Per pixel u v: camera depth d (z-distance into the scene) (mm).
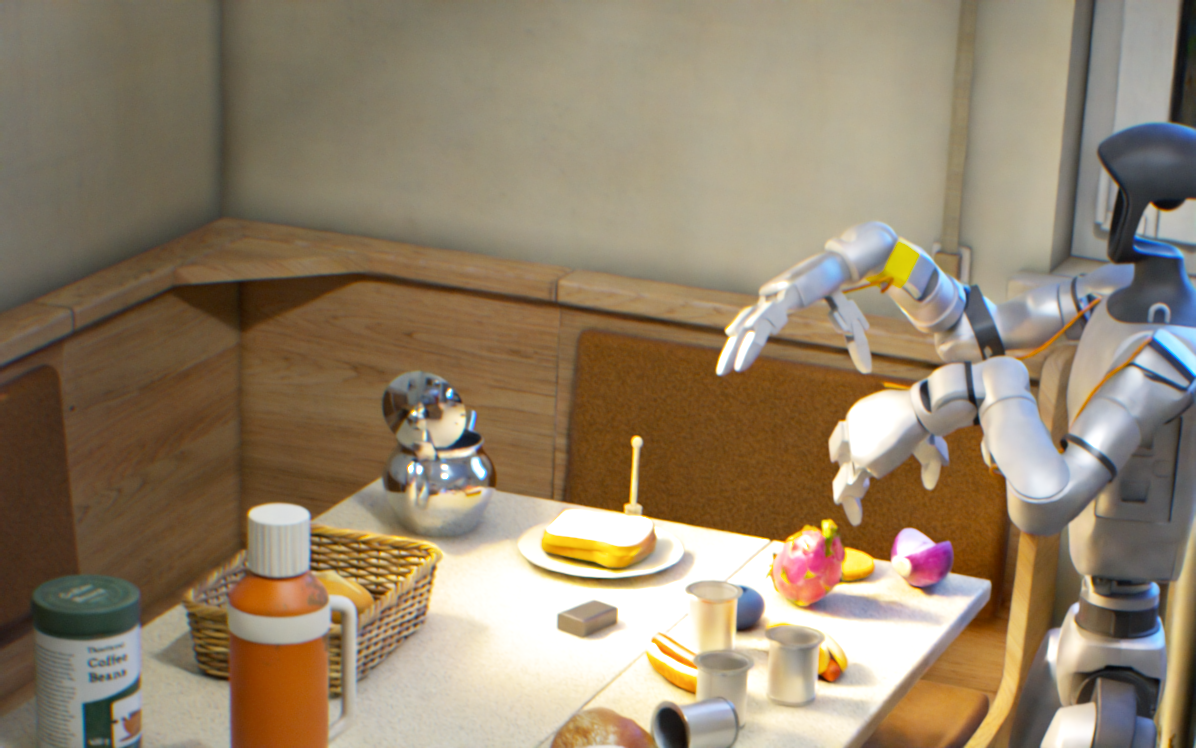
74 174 3818
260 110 4132
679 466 4005
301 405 4200
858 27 3811
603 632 3225
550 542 3378
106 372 3861
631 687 3091
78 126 3803
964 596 3402
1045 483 2948
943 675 4028
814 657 3062
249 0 4075
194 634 3013
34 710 2934
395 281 4080
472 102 4024
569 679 3099
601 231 4032
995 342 3318
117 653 2786
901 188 3873
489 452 4129
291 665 2662
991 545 3898
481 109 4023
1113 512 3163
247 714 2683
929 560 3378
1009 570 3941
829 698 3102
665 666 3091
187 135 4073
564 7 3931
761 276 3981
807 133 3887
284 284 4138
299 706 2682
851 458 3090
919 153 3847
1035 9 3728
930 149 3841
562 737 2856
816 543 3272
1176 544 3188
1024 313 3316
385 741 2925
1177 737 3878
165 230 4069
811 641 3089
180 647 3107
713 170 3948
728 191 3952
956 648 4007
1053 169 3797
